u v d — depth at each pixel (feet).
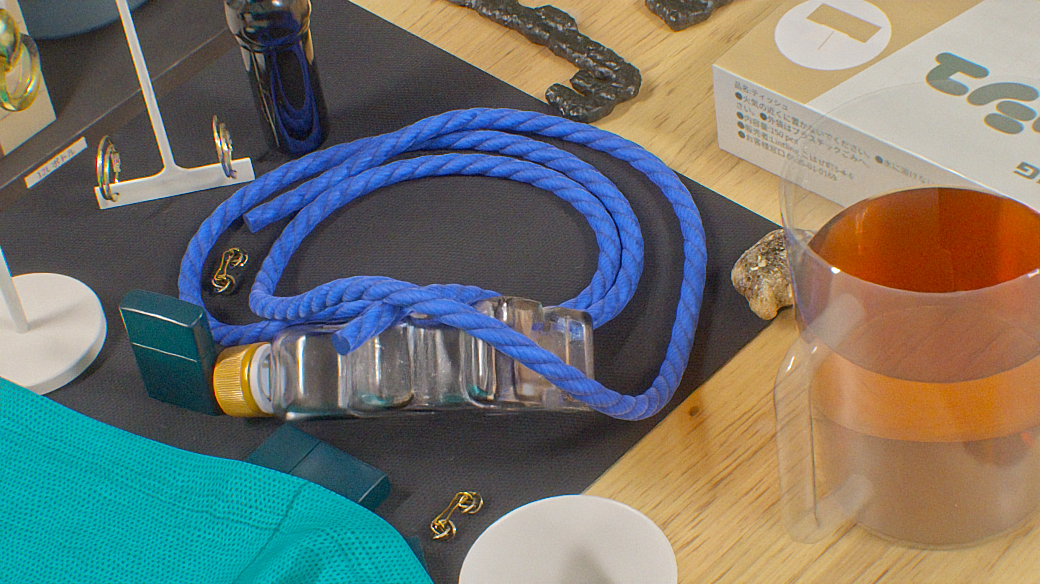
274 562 3.100
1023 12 3.562
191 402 3.412
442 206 3.659
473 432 3.335
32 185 8.462
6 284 3.464
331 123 3.822
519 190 3.663
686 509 3.203
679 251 3.532
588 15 3.940
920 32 3.558
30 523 3.305
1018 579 3.061
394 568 3.114
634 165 3.650
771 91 3.512
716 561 3.137
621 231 3.543
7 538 3.292
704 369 3.365
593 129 3.690
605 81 3.781
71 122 8.560
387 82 3.876
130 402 3.452
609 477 3.257
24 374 3.472
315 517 3.182
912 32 3.561
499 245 3.585
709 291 3.469
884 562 3.104
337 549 3.127
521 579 2.882
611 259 3.495
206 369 3.350
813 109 3.472
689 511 3.200
